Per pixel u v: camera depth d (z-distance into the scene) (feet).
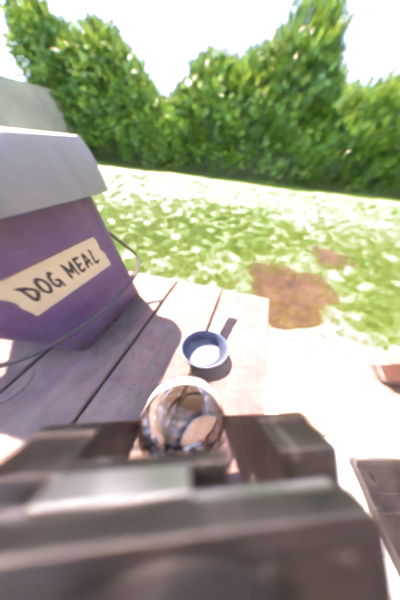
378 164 16.164
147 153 18.539
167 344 0.818
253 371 0.753
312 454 0.183
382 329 3.829
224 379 0.717
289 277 5.108
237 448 0.314
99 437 0.211
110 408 0.611
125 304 0.929
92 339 0.764
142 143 18.047
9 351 0.734
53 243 0.428
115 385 0.667
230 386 0.698
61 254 0.459
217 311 1.004
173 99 15.109
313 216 10.268
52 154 0.319
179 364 0.750
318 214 10.706
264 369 0.763
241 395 0.676
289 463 0.179
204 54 13.178
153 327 0.884
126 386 0.668
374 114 13.904
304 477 0.178
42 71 14.802
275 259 5.875
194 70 14.346
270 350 3.204
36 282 0.426
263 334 0.906
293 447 0.186
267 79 13.616
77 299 0.581
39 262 0.415
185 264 5.122
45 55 14.079
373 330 3.724
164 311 0.972
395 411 2.586
